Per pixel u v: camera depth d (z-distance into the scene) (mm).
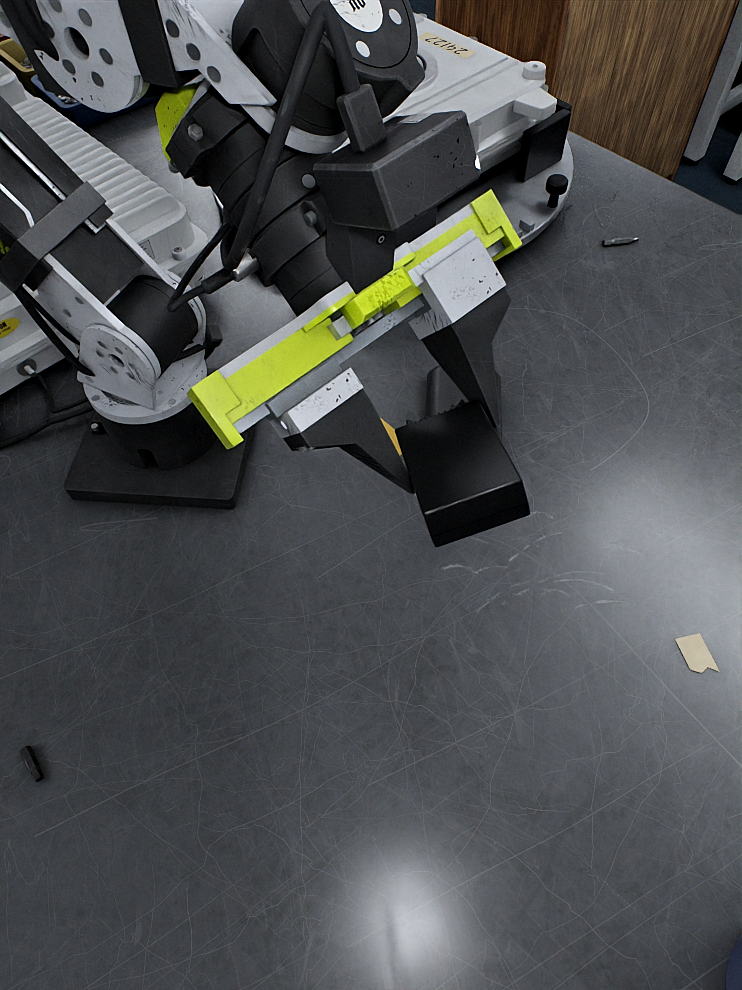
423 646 494
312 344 324
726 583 515
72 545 549
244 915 406
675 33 1726
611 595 512
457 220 348
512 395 622
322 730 464
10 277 436
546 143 734
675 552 530
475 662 487
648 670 480
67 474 568
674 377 629
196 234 682
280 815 435
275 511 561
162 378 525
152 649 499
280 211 303
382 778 446
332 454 591
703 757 447
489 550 536
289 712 471
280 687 481
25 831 434
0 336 590
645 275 707
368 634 500
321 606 514
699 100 1990
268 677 485
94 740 464
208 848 426
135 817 437
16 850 429
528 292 697
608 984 383
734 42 1964
